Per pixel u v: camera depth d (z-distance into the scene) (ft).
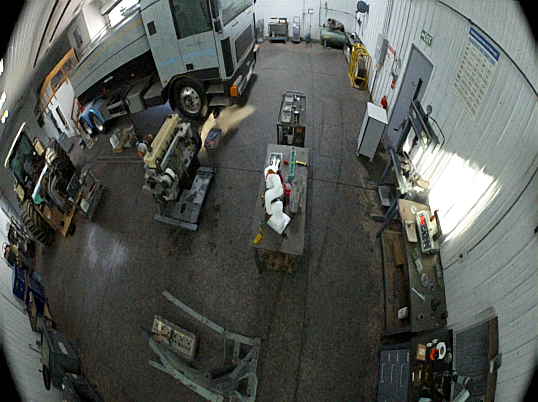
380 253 8.731
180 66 10.730
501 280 1.884
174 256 9.224
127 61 10.138
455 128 4.705
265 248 6.299
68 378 3.137
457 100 4.317
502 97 1.650
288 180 7.573
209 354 6.994
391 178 10.976
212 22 8.514
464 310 3.469
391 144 11.446
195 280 8.619
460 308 3.727
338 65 19.088
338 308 7.725
